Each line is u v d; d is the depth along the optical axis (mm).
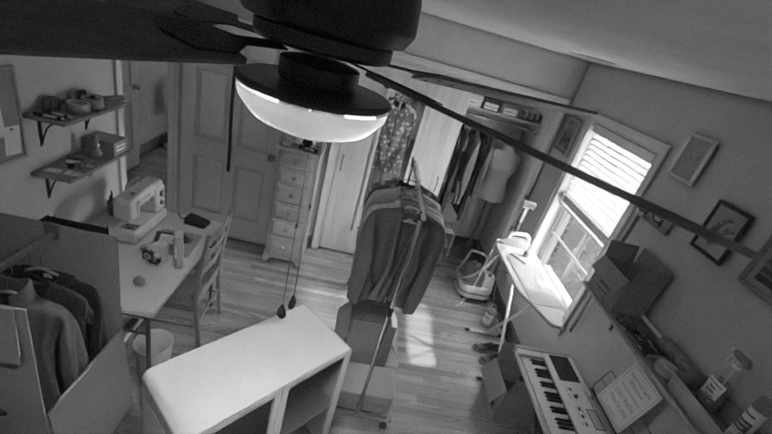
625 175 2731
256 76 566
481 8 1350
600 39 1221
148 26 400
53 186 2128
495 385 2850
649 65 1738
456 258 4841
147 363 2198
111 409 2038
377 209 2185
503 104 4000
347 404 2514
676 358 1883
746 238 1771
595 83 3264
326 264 4040
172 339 2481
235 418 1535
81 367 1812
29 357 1430
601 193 2897
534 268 3200
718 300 1833
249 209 3862
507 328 3773
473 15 1833
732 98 1997
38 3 339
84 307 1762
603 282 2286
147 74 4825
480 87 668
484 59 3406
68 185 2281
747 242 1763
